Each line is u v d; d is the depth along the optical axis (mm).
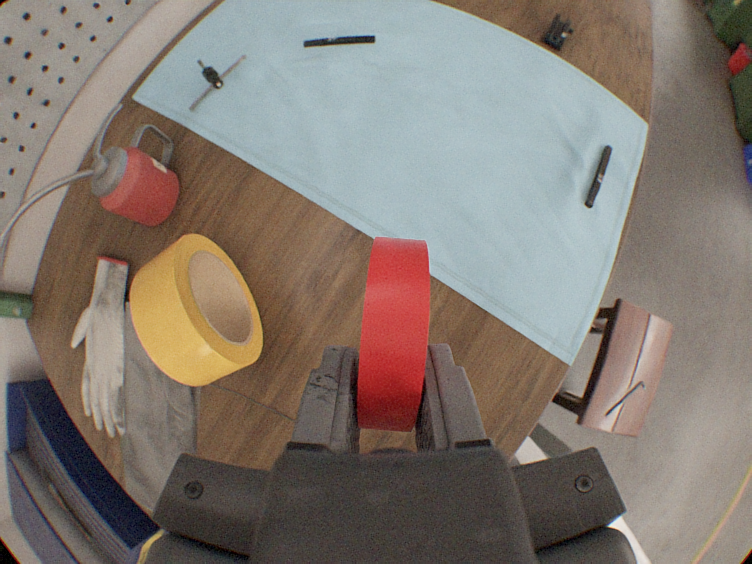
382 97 294
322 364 93
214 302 257
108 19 220
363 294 269
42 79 166
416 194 277
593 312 250
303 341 267
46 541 181
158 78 335
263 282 277
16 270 271
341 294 270
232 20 340
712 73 1165
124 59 304
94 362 261
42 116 200
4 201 191
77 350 285
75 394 277
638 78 283
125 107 336
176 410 262
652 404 959
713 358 937
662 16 1275
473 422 70
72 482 243
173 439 259
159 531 312
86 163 329
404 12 314
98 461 332
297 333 268
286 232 281
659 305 1020
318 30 318
